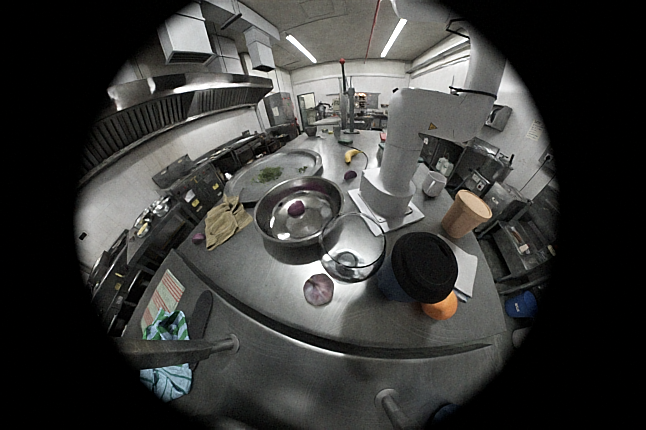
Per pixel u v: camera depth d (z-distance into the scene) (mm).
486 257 676
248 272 236
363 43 1767
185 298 209
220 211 340
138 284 673
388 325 138
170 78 474
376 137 871
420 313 135
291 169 559
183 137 1371
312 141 909
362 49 2120
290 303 188
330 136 979
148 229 497
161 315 142
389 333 128
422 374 75
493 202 646
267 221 306
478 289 115
